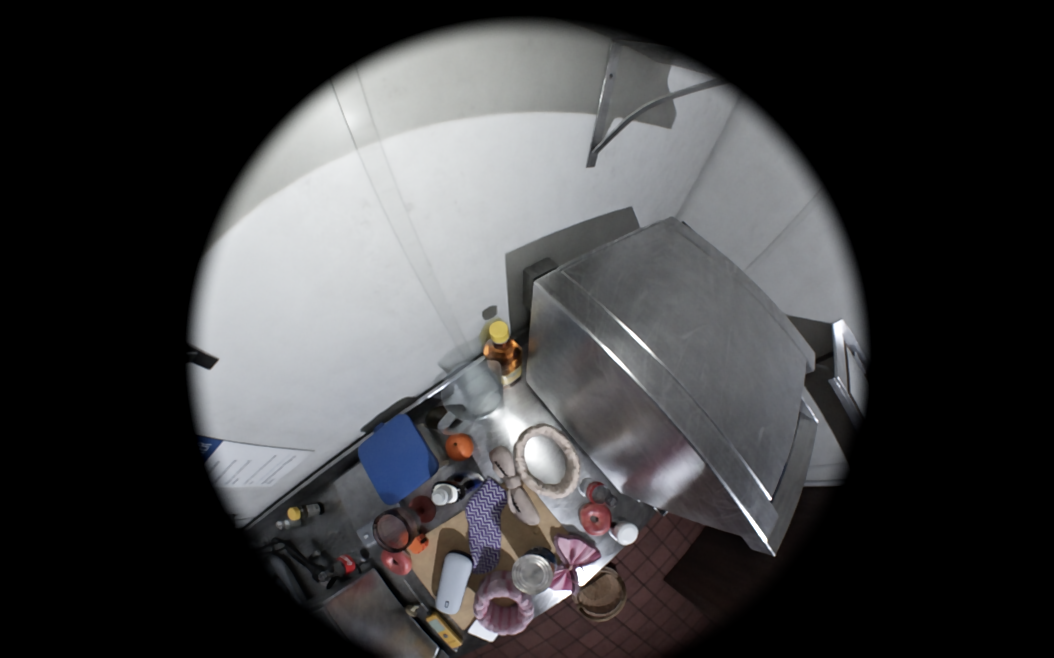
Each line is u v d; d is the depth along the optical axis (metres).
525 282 0.434
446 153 0.161
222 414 0.136
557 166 0.252
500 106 0.144
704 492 0.172
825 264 0.325
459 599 0.321
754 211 0.456
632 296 0.230
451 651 0.262
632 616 0.806
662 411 0.174
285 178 0.083
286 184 0.087
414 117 0.115
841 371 0.281
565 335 0.248
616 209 0.434
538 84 0.136
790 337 0.224
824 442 0.487
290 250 0.126
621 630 0.756
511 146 0.192
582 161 0.266
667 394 0.180
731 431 0.163
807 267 0.387
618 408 0.241
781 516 0.157
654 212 0.568
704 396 0.179
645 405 0.192
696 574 0.773
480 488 0.482
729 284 0.260
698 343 0.206
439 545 0.410
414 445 0.397
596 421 0.326
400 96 0.093
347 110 0.077
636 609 0.829
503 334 0.366
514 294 0.460
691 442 0.160
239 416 0.162
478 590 0.340
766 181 0.360
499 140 0.179
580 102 0.174
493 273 0.364
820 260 0.335
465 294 0.359
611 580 0.937
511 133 0.178
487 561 0.394
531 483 0.441
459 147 0.163
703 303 0.235
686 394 0.180
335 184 0.118
